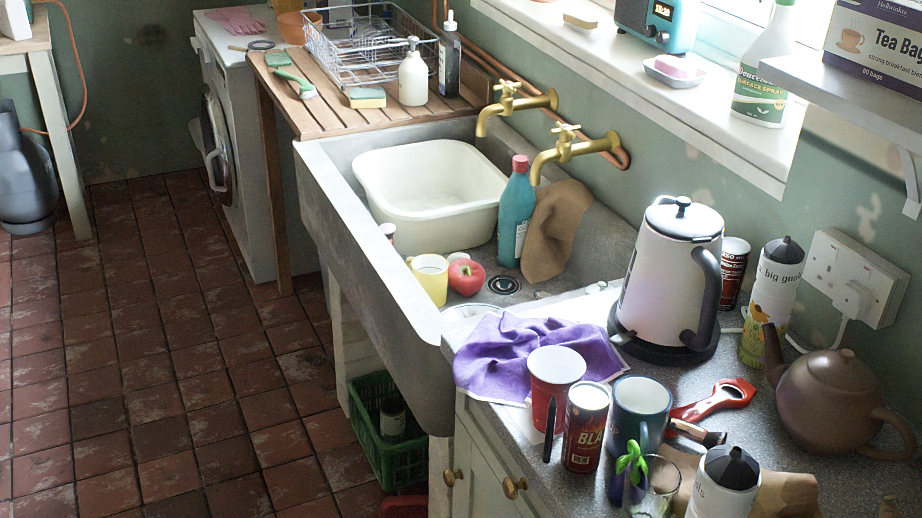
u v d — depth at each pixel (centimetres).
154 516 214.1
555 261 188.4
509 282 185.8
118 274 306.7
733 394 124.1
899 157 113.3
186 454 232.4
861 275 118.7
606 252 175.0
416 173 215.8
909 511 106.1
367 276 165.8
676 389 124.7
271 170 271.4
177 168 377.6
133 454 232.6
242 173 276.4
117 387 254.9
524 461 113.2
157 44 346.8
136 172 370.6
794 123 147.7
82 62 338.1
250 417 245.4
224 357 268.8
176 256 317.9
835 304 121.5
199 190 363.0
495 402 121.1
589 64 179.0
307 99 223.1
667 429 116.0
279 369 264.5
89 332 277.3
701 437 112.6
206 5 347.1
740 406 121.0
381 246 165.8
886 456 108.0
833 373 109.2
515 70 210.3
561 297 152.5
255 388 256.1
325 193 184.2
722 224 123.3
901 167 113.3
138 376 259.4
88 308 288.6
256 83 256.3
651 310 126.8
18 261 312.3
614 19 187.7
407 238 189.8
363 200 216.7
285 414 246.8
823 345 133.1
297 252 301.0
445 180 219.0
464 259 180.6
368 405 242.4
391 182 213.8
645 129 165.0
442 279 173.3
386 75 239.9
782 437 116.7
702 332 120.0
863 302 118.0
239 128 268.0
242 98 263.4
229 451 233.7
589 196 183.0
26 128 317.9
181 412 246.8
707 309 117.9
